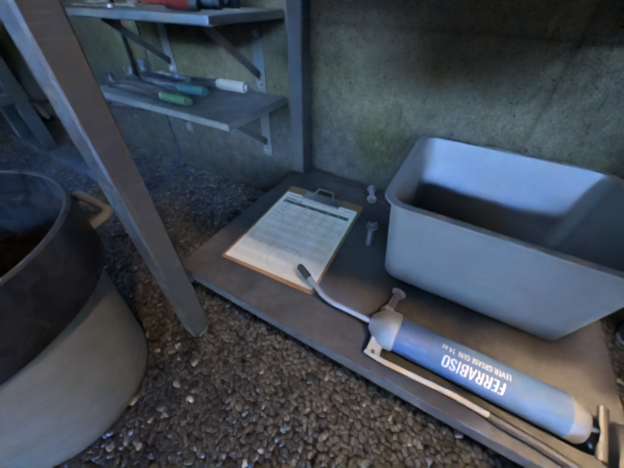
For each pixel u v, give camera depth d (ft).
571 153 1.917
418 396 1.320
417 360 1.348
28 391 1.205
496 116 2.013
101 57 3.944
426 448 1.728
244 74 2.897
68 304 1.217
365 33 2.126
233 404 1.898
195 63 3.141
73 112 1.034
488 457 1.696
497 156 1.932
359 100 2.451
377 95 2.349
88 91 1.051
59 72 0.959
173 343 2.217
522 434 1.148
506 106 1.950
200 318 2.161
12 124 4.557
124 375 1.764
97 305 1.500
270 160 3.440
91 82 1.050
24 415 1.240
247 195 3.815
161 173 4.230
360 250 2.058
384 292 1.775
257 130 3.260
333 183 2.761
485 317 1.648
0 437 1.213
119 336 1.701
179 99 2.475
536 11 1.615
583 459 1.143
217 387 1.977
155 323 2.346
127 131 4.776
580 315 1.313
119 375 1.716
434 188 2.269
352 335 1.551
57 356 1.277
